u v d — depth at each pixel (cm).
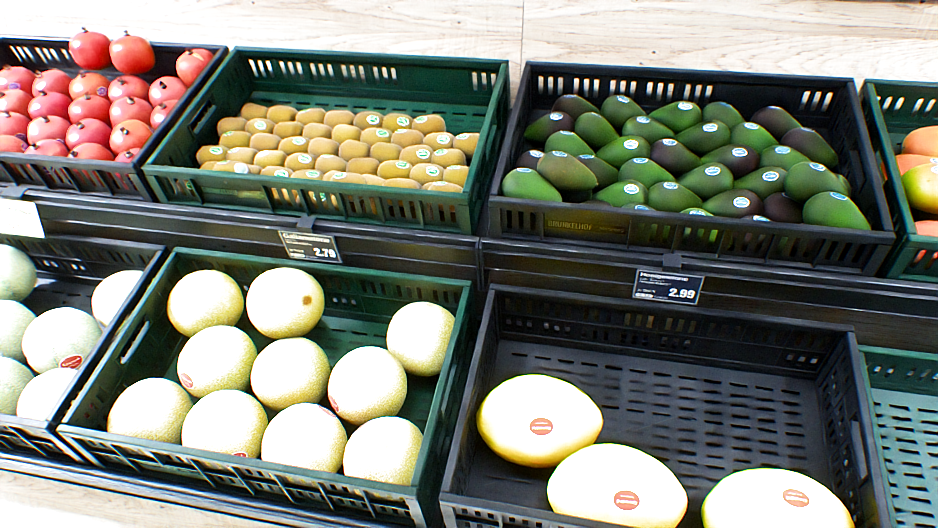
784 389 119.0
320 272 125.9
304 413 108.9
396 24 140.0
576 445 104.4
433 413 103.5
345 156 128.5
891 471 109.4
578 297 115.9
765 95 126.4
